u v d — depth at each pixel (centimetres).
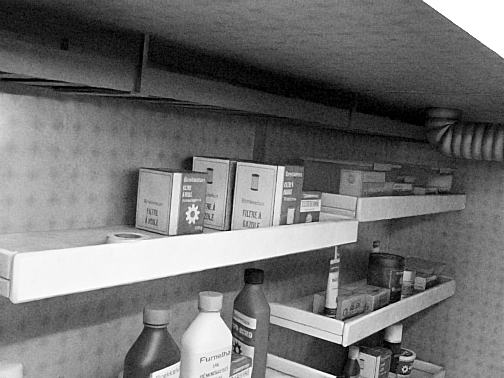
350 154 173.1
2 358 89.0
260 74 109.8
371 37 64.7
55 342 96.6
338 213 128.8
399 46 68.4
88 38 84.3
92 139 98.1
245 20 62.0
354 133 173.7
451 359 190.5
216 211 109.6
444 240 191.8
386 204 136.7
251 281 125.7
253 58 89.7
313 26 61.8
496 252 182.2
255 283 125.9
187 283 121.5
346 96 137.7
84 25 73.7
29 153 88.9
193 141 118.1
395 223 201.7
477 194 185.6
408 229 199.0
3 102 84.5
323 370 174.9
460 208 182.9
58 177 93.6
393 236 202.1
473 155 139.8
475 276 186.0
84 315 100.9
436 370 191.2
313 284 164.0
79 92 82.2
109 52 97.8
